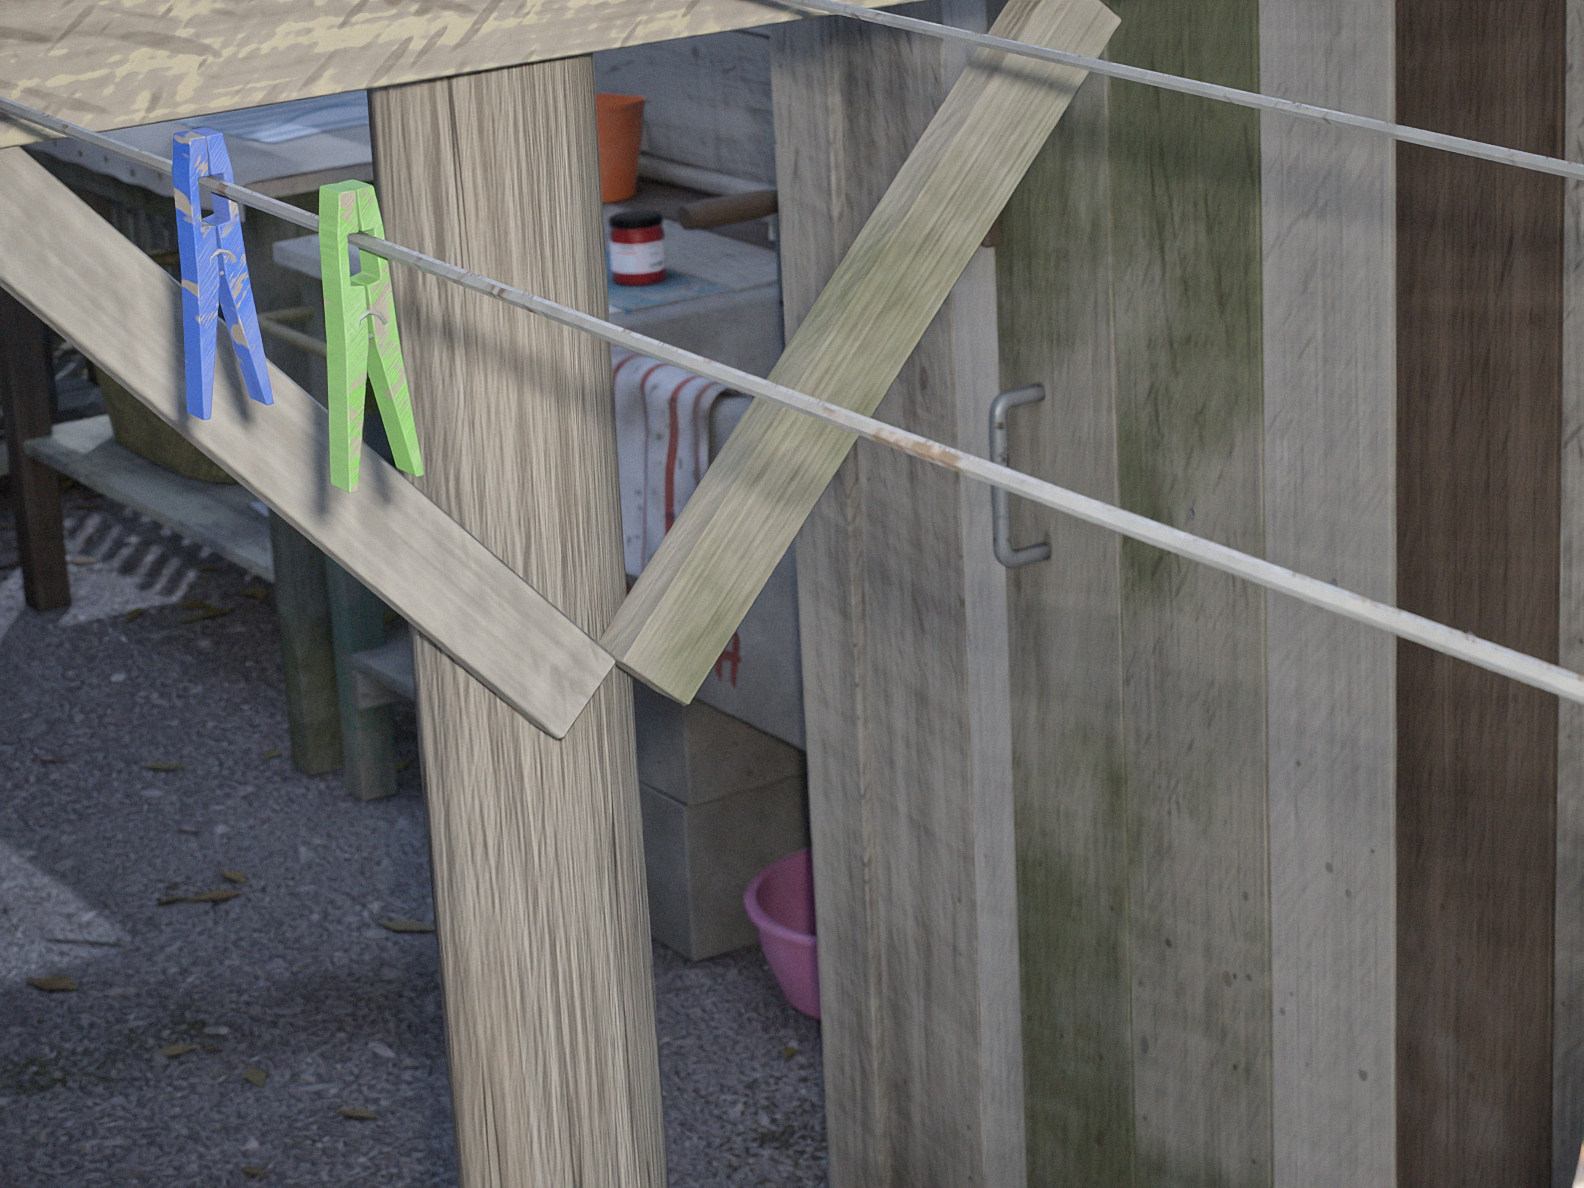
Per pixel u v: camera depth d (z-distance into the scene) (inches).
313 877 189.58
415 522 52.56
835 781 117.30
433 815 57.60
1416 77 88.41
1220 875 101.44
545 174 54.13
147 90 48.45
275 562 201.07
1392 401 91.66
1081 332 101.56
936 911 114.54
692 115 200.28
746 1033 169.26
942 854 113.58
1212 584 99.05
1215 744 100.40
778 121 112.05
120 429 226.53
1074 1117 109.92
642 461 163.75
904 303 56.30
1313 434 94.30
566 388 55.14
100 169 206.95
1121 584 102.64
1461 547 90.55
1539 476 87.74
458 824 57.18
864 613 114.58
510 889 57.13
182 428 50.31
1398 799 94.52
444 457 55.25
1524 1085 92.77
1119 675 103.43
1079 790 106.21
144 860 192.94
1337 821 96.75
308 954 180.31
